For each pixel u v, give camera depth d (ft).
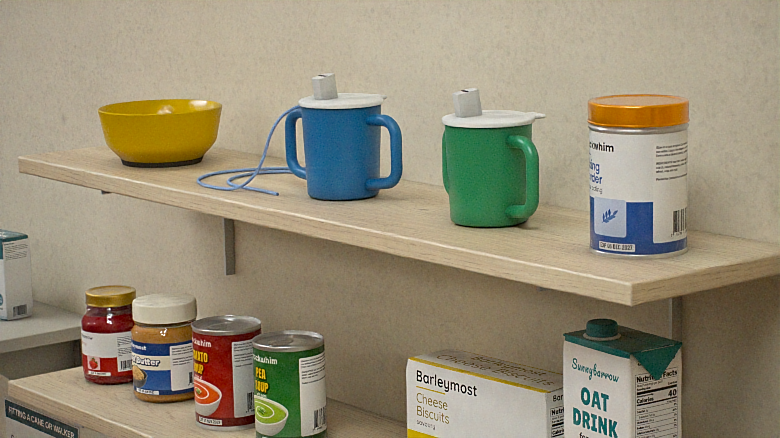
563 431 5.905
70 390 7.580
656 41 5.872
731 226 5.735
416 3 6.715
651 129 5.361
